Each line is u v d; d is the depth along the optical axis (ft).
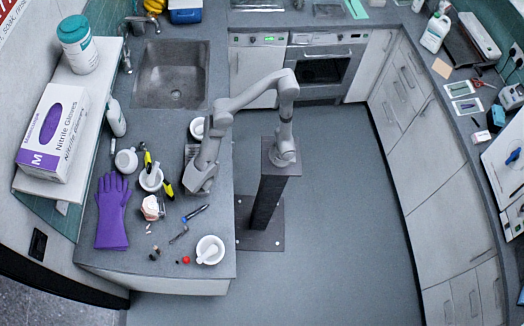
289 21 6.120
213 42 5.677
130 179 3.680
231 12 6.329
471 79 4.710
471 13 5.608
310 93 7.381
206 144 3.157
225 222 3.293
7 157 2.031
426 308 3.420
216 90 4.855
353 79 7.144
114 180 3.591
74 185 2.081
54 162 2.000
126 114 4.463
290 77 2.893
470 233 3.127
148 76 5.597
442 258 3.602
